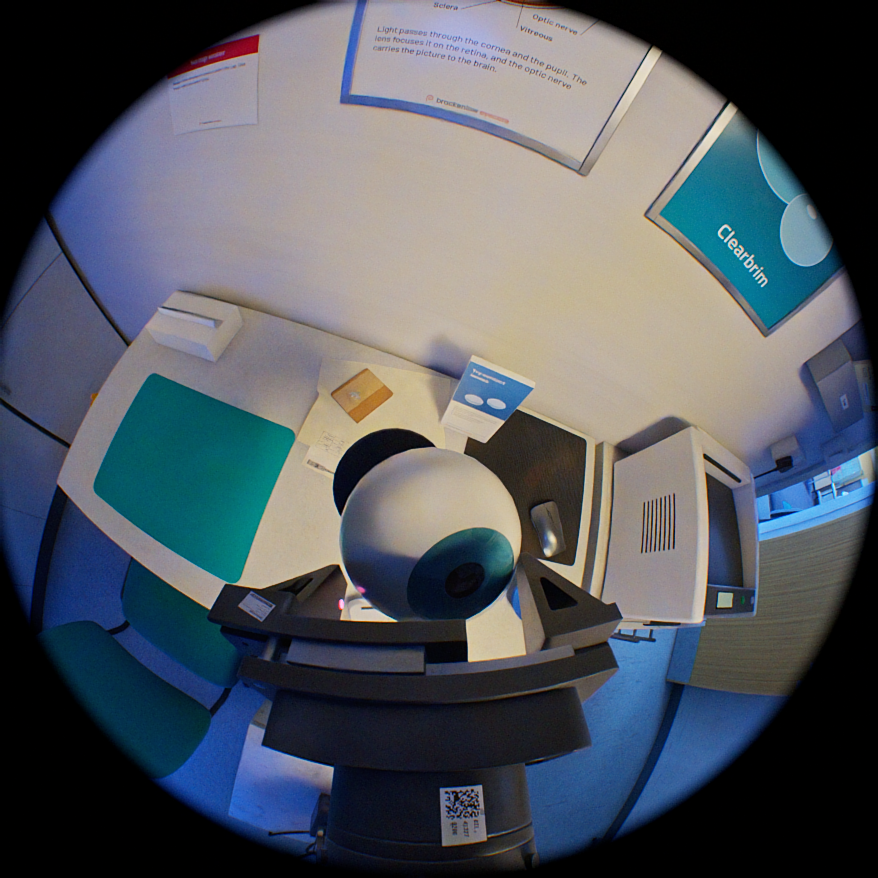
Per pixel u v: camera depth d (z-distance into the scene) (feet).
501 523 0.368
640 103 0.405
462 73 0.514
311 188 1.066
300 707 0.165
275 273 1.630
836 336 0.518
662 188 0.653
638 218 0.812
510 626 1.515
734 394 1.293
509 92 0.549
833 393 0.639
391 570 0.328
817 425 0.995
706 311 0.993
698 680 2.866
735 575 1.283
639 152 0.577
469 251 1.246
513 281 1.325
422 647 0.222
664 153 0.528
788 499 8.012
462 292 1.480
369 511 0.364
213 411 1.576
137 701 0.762
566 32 0.262
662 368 1.424
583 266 1.118
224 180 1.000
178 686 2.133
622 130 0.533
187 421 1.504
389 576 0.329
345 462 0.631
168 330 1.496
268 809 0.626
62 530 2.215
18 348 1.053
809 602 1.534
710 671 2.752
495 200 0.981
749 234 0.566
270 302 1.901
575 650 0.299
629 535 1.715
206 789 1.319
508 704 0.167
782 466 1.293
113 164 0.657
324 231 1.298
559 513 1.866
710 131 0.336
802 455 1.163
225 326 1.666
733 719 1.729
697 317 1.048
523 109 0.597
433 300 1.583
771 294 0.689
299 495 1.548
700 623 1.812
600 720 3.139
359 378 1.900
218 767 1.669
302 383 1.808
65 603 1.767
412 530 0.333
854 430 0.716
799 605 1.711
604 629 0.279
